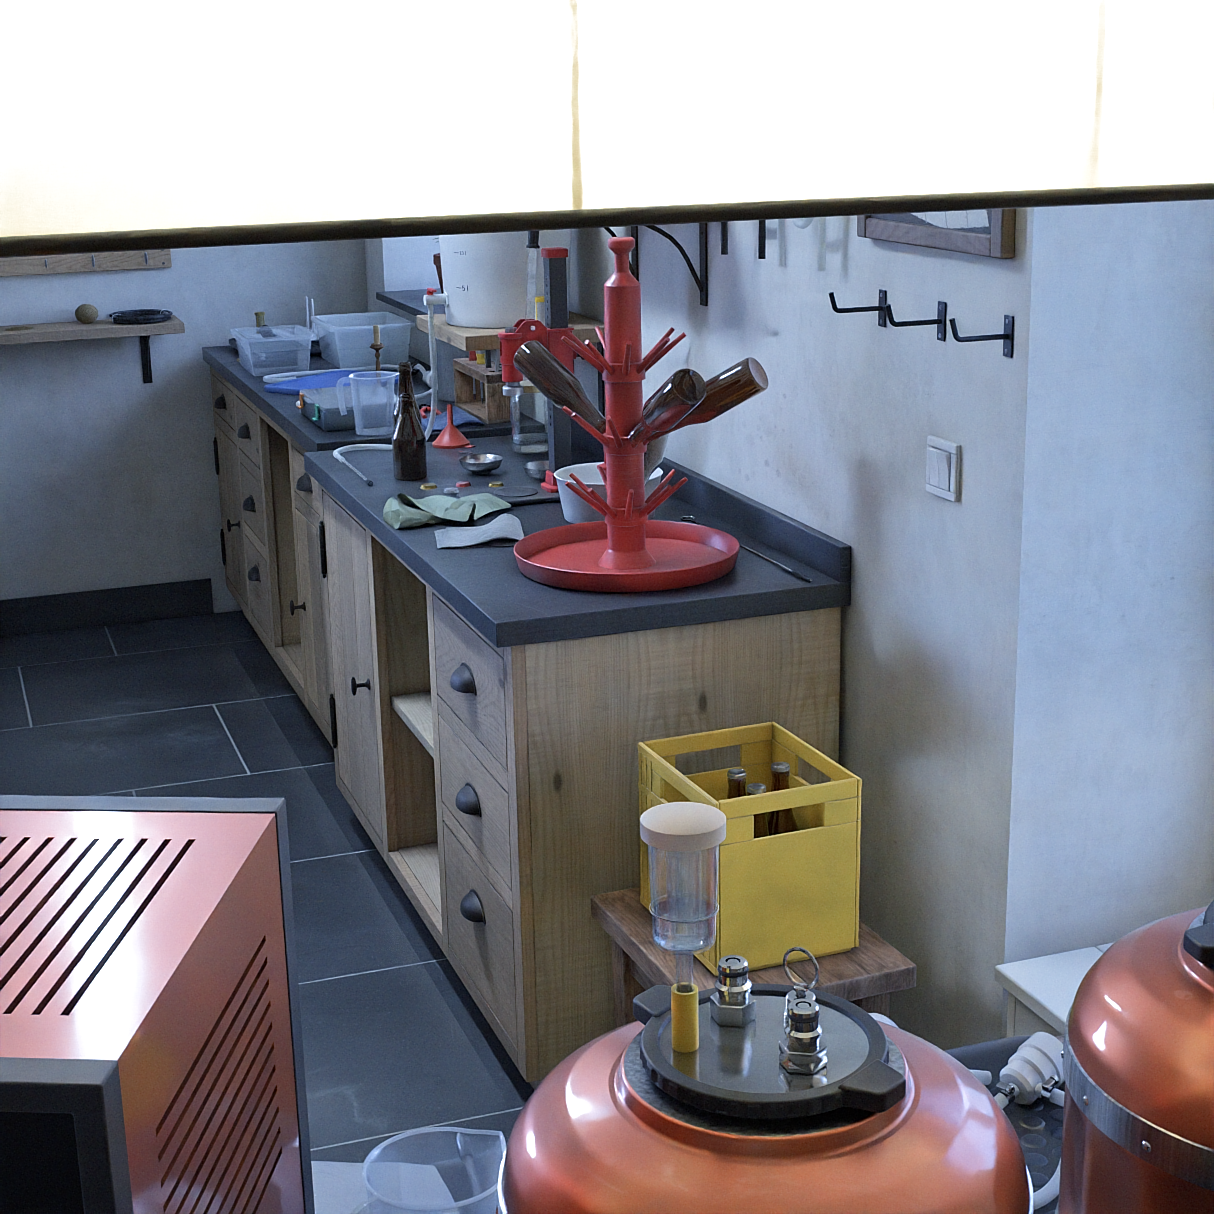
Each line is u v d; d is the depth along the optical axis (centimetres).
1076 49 86.5
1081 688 268.5
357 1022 353.4
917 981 302.6
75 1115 77.5
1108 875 278.4
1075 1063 115.8
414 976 371.1
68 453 600.0
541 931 307.1
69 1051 79.9
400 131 77.2
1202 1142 106.4
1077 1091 115.5
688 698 305.7
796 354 319.7
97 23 72.3
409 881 384.3
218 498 619.6
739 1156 95.9
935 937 295.2
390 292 592.2
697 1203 93.7
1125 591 267.0
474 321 401.6
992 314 259.8
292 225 76.4
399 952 381.5
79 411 598.0
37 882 98.0
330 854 430.5
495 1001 326.6
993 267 258.2
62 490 602.2
